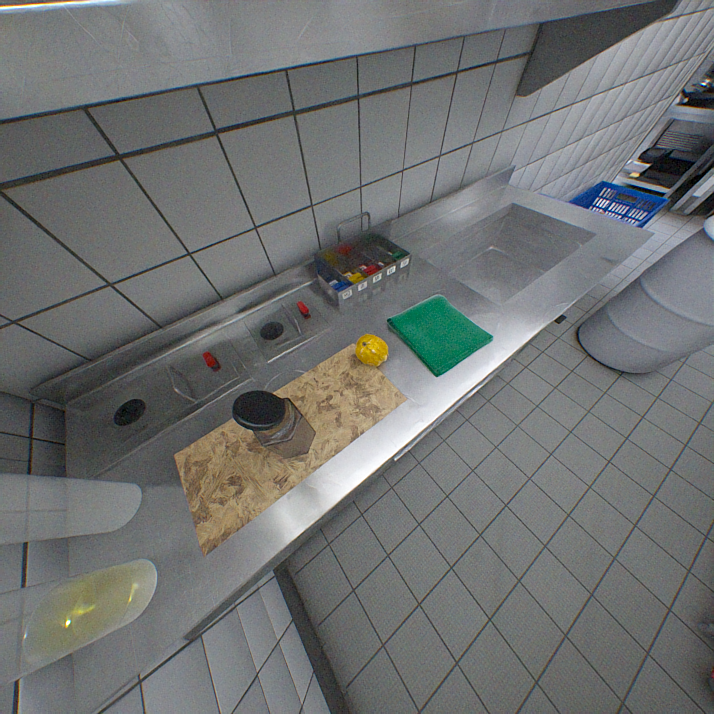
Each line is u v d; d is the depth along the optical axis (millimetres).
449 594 944
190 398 466
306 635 837
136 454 422
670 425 1247
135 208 378
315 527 397
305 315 572
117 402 470
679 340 1138
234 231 485
